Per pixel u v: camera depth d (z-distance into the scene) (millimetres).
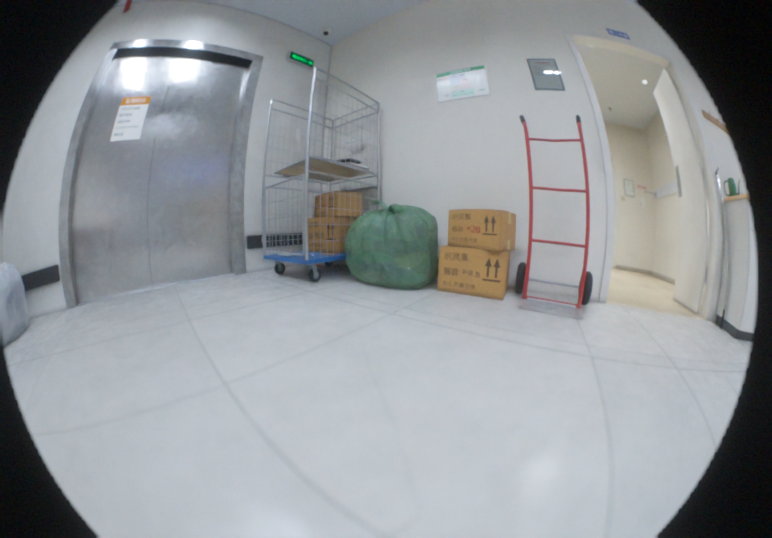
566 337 676
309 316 951
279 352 644
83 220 689
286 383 500
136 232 1131
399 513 204
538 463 242
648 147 1692
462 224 1264
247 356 600
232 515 157
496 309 1030
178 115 1145
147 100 841
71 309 595
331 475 269
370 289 1414
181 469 197
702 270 442
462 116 1420
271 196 2008
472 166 1475
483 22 999
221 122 1490
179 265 1484
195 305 1003
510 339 716
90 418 155
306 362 602
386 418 405
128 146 875
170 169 1257
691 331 379
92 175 666
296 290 1369
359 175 1989
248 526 149
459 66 1297
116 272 1018
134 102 744
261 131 1758
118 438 172
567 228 1150
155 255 1298
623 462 148
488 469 261
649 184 1952
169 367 463
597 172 930
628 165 2191
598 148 876
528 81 1026
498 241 1112
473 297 1239
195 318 836
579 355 542
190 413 332
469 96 1334
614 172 2444
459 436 345
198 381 443
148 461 173
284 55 1627
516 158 1268
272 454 293
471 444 321
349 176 2020
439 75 1417
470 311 1015
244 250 1880
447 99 1445
